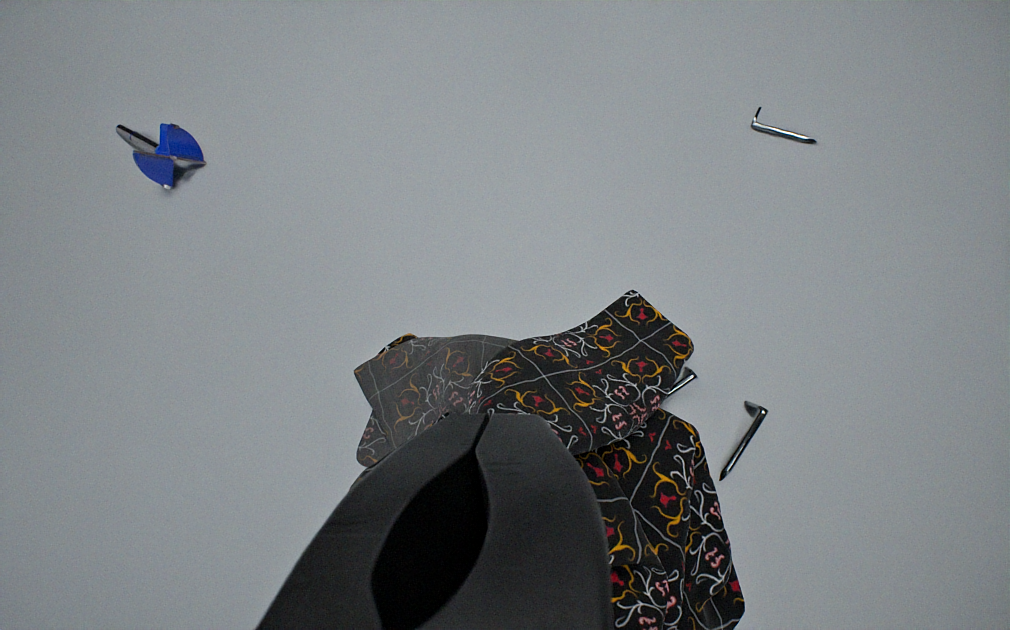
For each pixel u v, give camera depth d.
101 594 0.232
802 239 0.266
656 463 0.212
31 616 0.232
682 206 0.285
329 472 0.244
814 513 0.209
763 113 0.307
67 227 0.345
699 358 0.244
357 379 0.255
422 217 0.307
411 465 0.122
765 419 0.228
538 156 0.316
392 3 0.411
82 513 0.251
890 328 0.238
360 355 0.270
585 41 0.359
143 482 0.254
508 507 0.103
